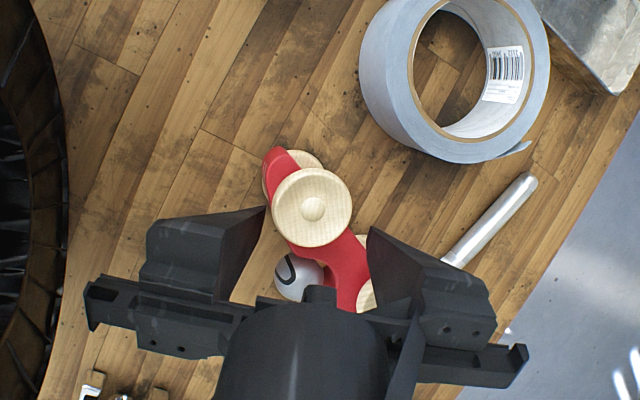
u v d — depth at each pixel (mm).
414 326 130
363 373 104
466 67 253
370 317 138
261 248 260
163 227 138
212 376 282
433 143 215
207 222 149
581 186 307
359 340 115
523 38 211
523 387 1686
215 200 243
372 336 122
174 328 134
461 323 136
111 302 132
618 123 298
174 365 272
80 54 201
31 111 169
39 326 182
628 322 1749
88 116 212
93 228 231
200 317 143
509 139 226
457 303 142
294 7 219
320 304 122
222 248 145
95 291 139
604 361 1797
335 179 187
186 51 214
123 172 226
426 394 337
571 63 250
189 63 216
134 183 229
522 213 300
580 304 1606
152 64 212
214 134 231
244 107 231
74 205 224
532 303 1523
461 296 146
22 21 154
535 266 321
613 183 1441
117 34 202
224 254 151
